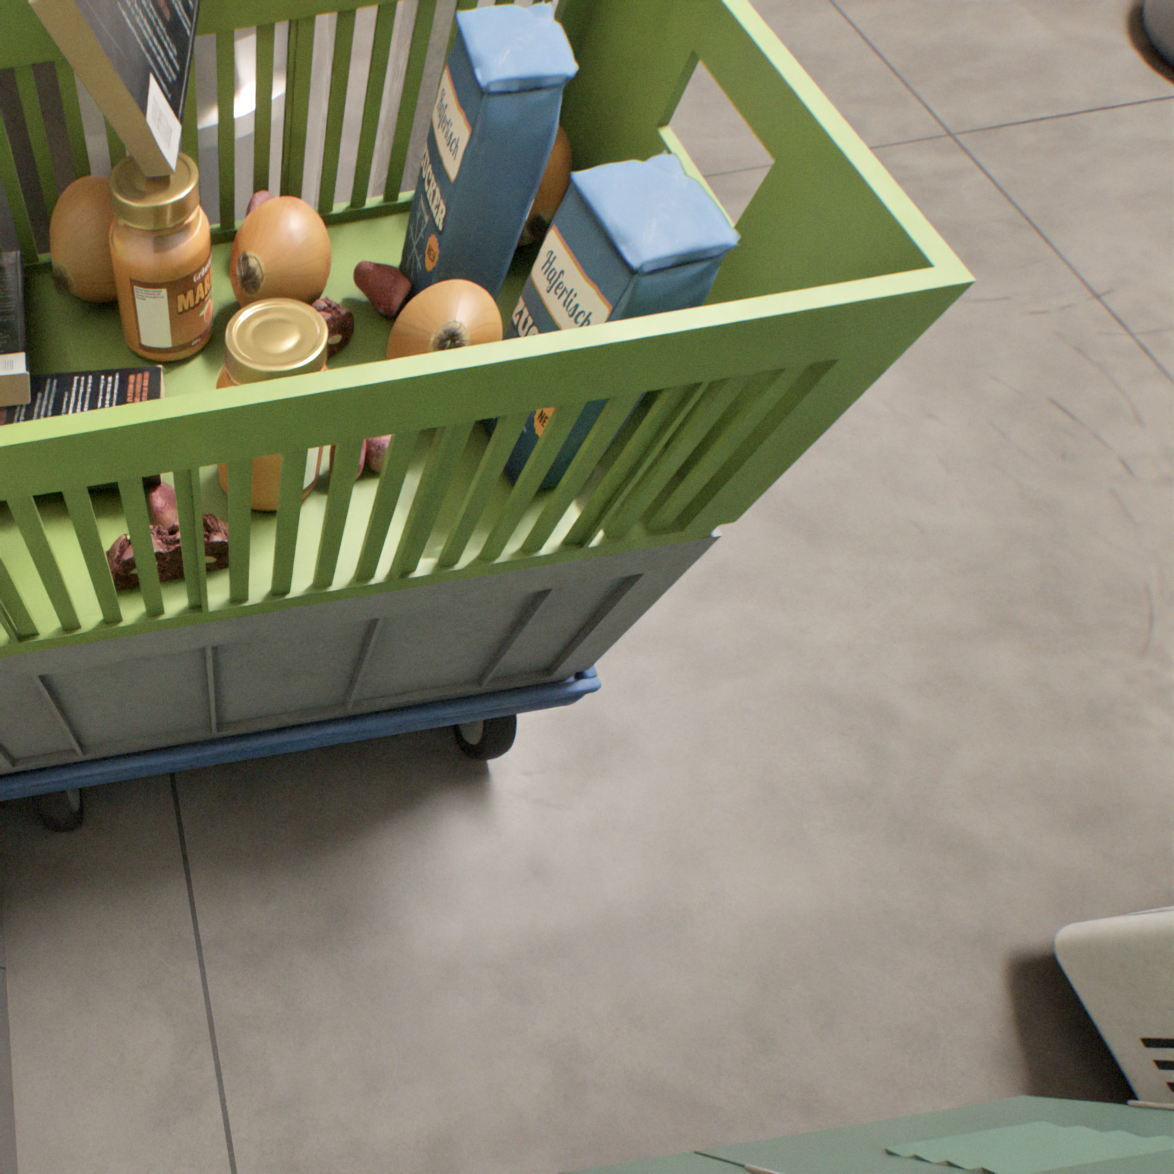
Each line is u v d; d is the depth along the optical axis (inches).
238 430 11.89
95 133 26.18
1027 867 27.29
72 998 27.77
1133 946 22.44
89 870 29.55
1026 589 31.42
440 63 22.87
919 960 26.37
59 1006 27.70
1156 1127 17.54
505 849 28.78
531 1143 25.05
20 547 18.33
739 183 41.81
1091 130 41.55
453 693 24.02
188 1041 26.95
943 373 35.93
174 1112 26.11
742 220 14.88
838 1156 19.36
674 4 15.65
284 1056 26.56
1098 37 44.48
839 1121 24.71
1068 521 32.49
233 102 18.75
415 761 30.35
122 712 22.03
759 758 29.46
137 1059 26.84
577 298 14.09
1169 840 27.32
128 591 17.65
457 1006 26.80
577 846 28.64
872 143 42.32
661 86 16.37
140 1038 27.10
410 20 22.12
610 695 30.87
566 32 18.38
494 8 15.54
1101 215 39.10
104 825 30.21
